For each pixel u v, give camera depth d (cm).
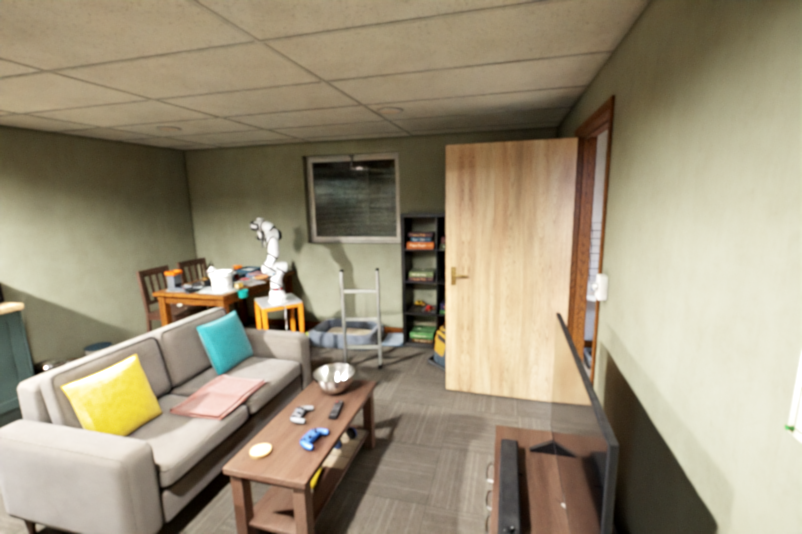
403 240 410.4
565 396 141.2
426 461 243.9
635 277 143.2
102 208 403.7
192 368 264.6
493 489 152.9
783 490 65.4
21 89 224.0
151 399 217.4
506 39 166.6
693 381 97.4
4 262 326.1
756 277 74.0
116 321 421.5
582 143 273.5
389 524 197.6
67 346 374.9
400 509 206.9
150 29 149.7
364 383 252.8
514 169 285.3
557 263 288.4
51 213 358.8
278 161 471.3
